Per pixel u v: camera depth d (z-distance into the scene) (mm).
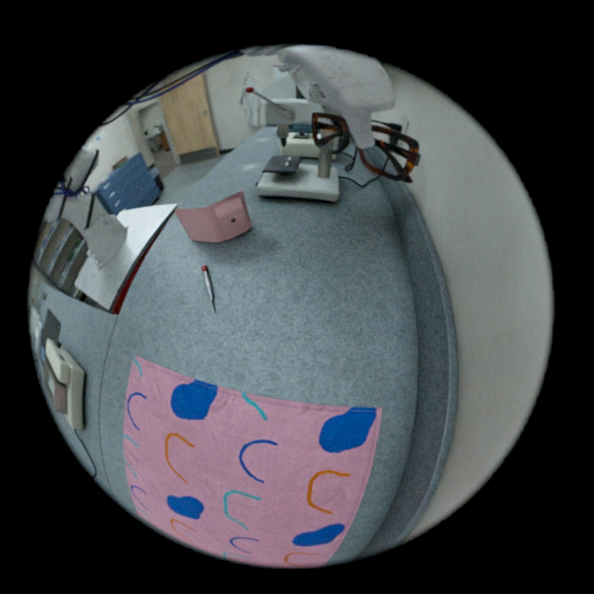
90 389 227
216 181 492
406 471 172
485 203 116
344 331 284
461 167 140
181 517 130
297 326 289
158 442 204
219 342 281
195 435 217
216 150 2416
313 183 391
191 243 373
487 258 134
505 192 70
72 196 155
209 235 349
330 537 125
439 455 128
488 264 133
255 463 203
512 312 92
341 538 120
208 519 140
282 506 167
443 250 234
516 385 65
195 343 280
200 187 484
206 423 227
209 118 1769
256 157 563
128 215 496
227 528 134
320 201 418
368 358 265
